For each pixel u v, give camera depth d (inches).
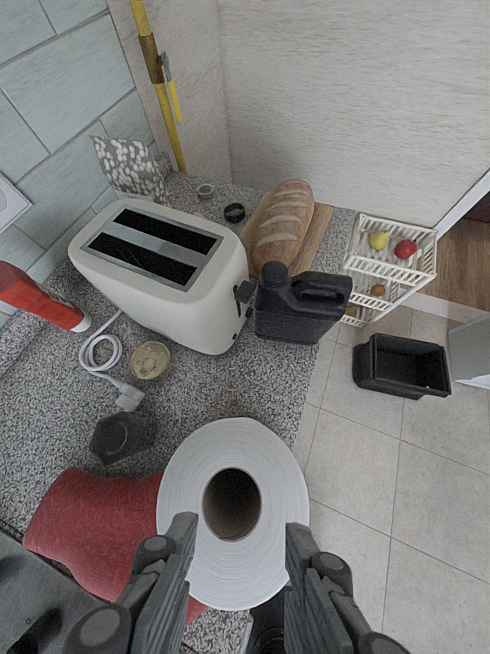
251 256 18.35
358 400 47.86
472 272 60.44
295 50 26.08
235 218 21.61
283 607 29.79
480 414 45.77
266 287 10.59
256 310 12.32
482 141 26.87
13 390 15.99
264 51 27.08
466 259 62.33
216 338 13.09
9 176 13.84
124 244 11.94
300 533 3.96
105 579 10.01
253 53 27.58
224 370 15.99
